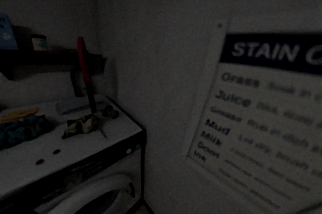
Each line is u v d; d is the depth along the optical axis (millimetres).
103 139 418
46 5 521
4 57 468
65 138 389
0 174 222
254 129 208
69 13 620
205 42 247
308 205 156
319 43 116
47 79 673
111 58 716
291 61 144
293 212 174
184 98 339
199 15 239
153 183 716
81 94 887
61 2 565
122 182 490
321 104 128
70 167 303
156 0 317
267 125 189
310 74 130
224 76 229
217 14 211
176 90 355
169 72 358
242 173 245
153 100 467
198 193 397
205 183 357
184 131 374
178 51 311
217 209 341
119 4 483
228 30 192
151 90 460
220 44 210
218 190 321
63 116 536
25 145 323
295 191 168
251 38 176
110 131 472
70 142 377
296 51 136
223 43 208
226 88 232
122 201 566
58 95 760
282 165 180
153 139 553
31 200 233
